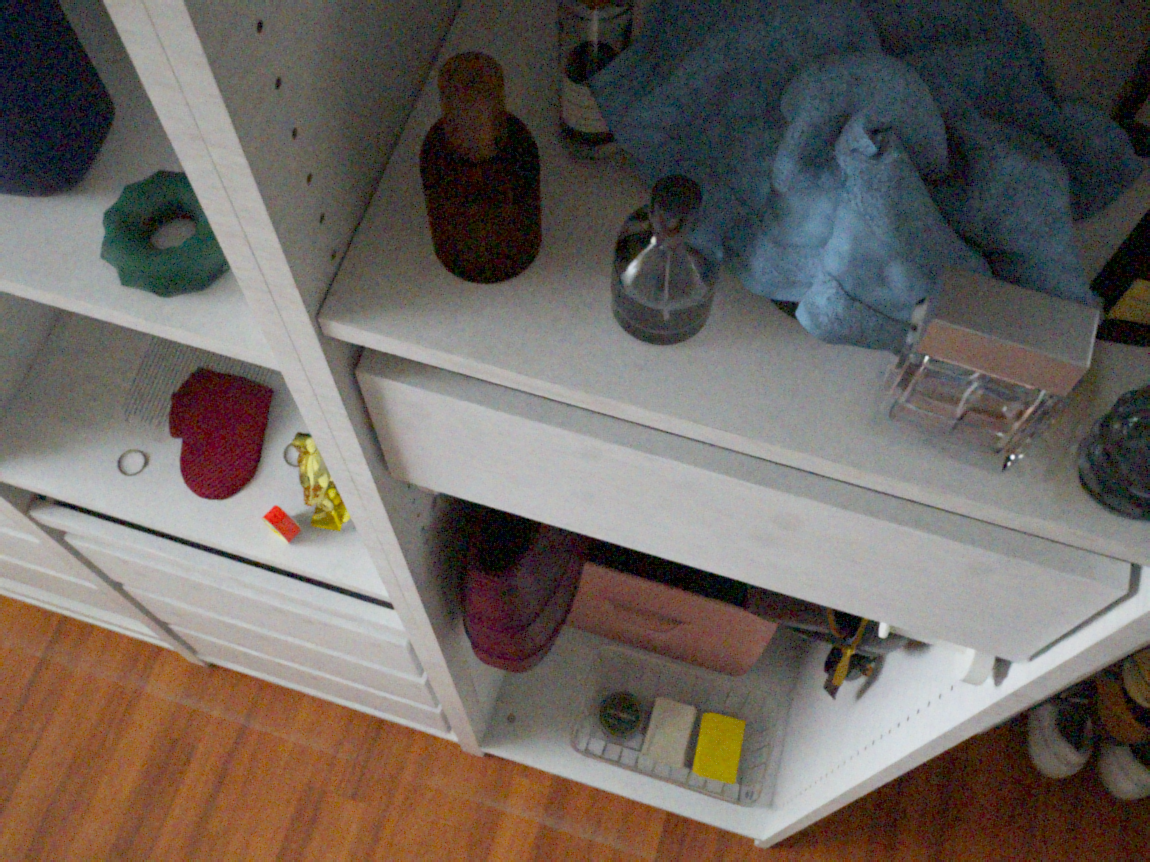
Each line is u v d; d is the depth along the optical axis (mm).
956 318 468
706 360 580
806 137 512
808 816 1419
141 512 1126
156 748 1858
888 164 492
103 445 1157
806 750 1547
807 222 518
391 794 1828
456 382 655
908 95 493
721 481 636
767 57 533
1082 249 609
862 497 626
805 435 563
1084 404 570
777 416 567
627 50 557
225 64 430
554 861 1785
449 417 675
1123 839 1801
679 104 557
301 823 1809
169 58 423
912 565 659
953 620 715
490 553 1302
